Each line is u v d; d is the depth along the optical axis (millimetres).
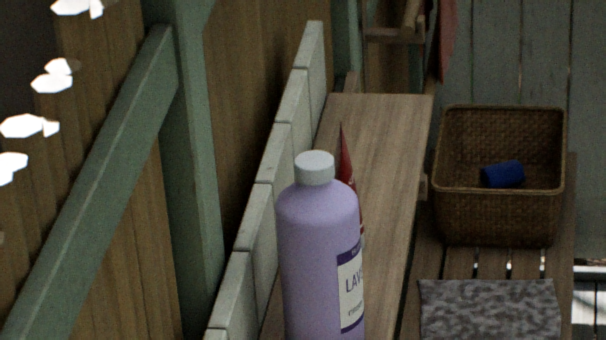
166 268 1513
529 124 3605
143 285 1437
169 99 1393
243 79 1820
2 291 1067
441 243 3434
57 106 1179
